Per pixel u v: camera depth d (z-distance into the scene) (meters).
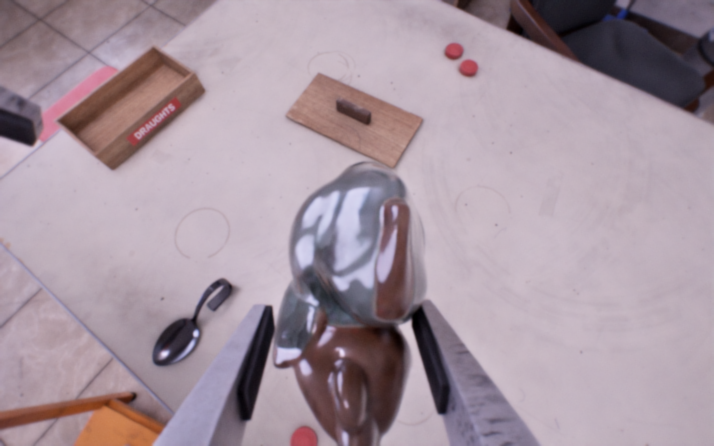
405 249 0.075
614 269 0.453
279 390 0.409
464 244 0.470
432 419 0.394
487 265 0.459
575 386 0.403
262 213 0.495
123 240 0.484
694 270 0.450
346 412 0.079
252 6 0.654
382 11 0.641
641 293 0.441
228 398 0.069
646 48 0.973
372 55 0.601
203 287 0.457
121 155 0.522
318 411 0.092
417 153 0.526
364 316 0.084
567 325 0.428
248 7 0.654
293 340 0.102
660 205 0.485
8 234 0.492
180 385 0.414
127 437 0.911
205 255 0.473
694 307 0.433
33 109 0.070
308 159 0.526
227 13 0.649
